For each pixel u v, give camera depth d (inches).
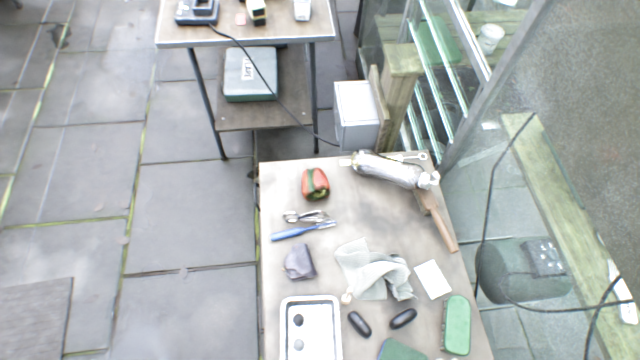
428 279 33.81
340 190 38.32
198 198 70.35
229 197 70.77
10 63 85.59
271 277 33.44
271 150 76.71
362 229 36.22
